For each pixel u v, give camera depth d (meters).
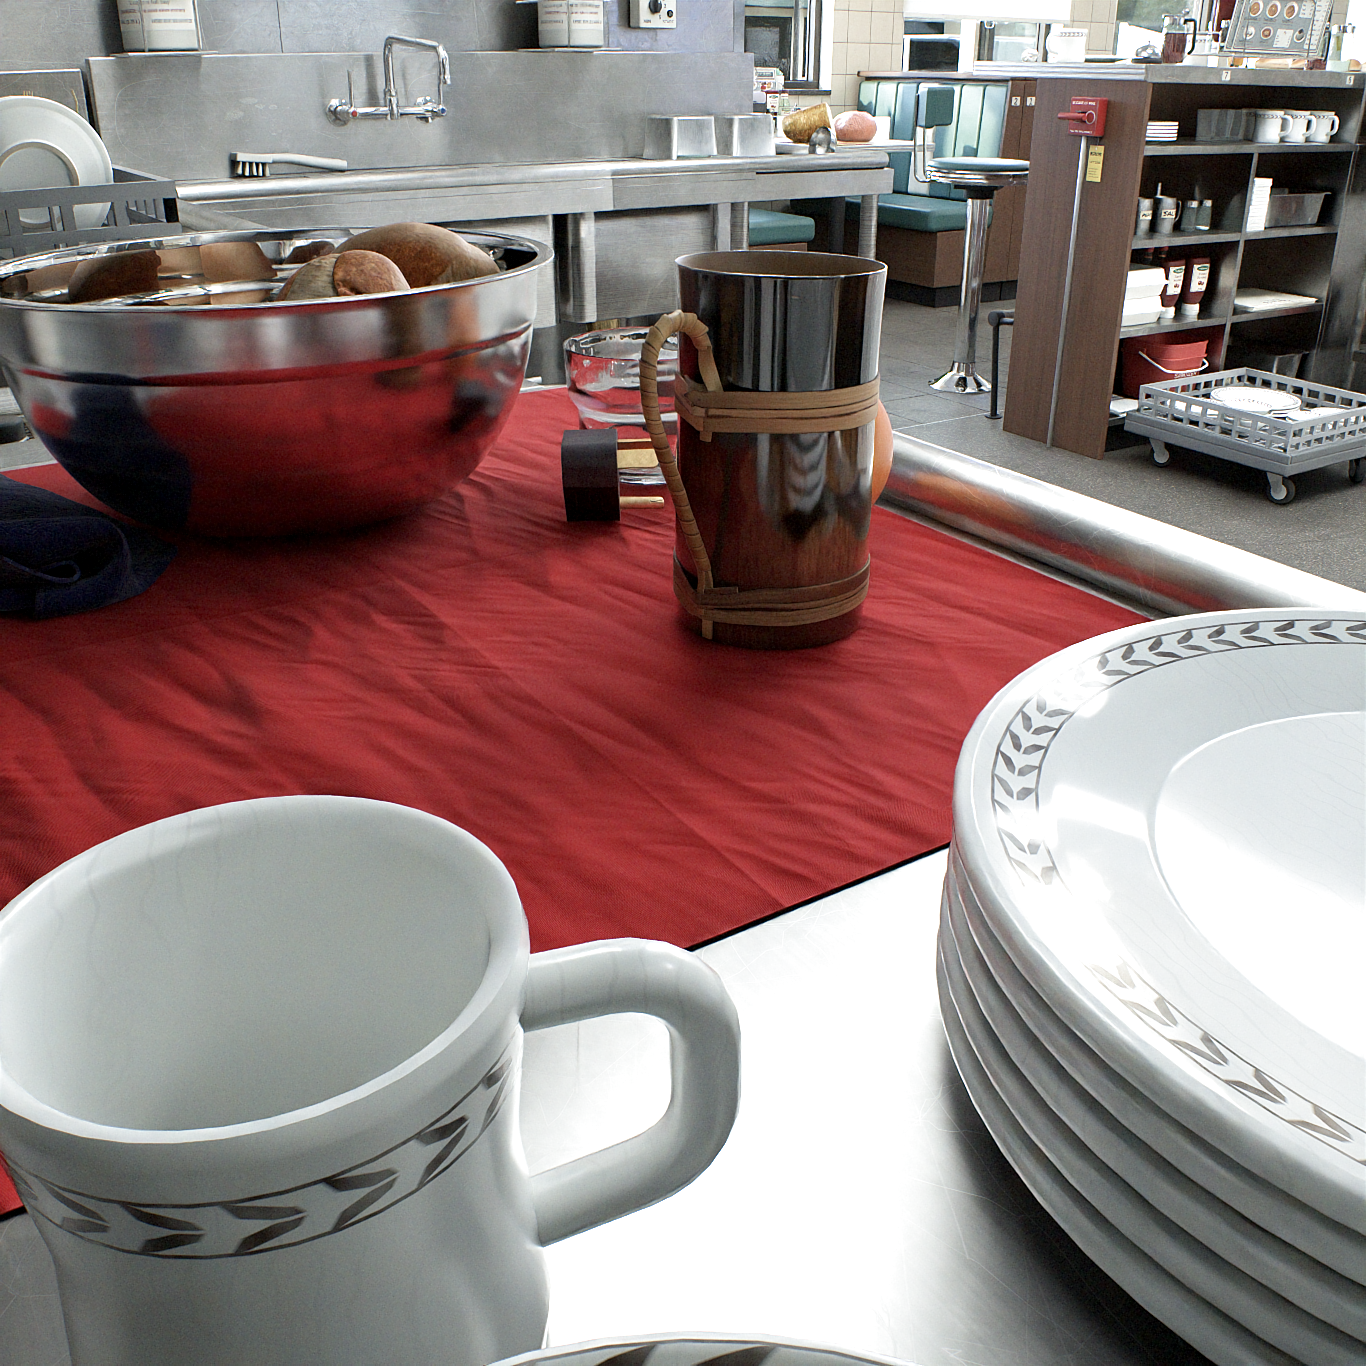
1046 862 0.259
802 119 5.552
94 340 0.510
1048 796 0.284
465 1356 0.195
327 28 2.701
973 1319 0.234
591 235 2.638
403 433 0.563
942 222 5.940
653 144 3.035
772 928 0.343
